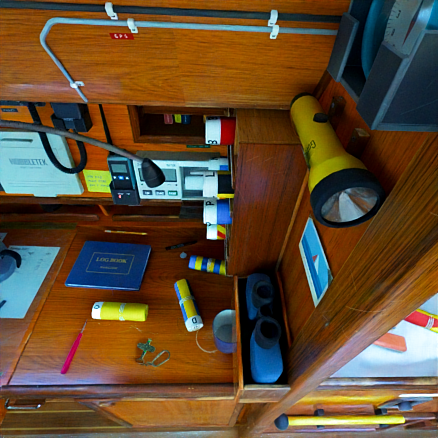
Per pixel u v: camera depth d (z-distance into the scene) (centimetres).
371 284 21.9
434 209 15.7
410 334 72.1
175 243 93.9
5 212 96.4
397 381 61.0
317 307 33.1
